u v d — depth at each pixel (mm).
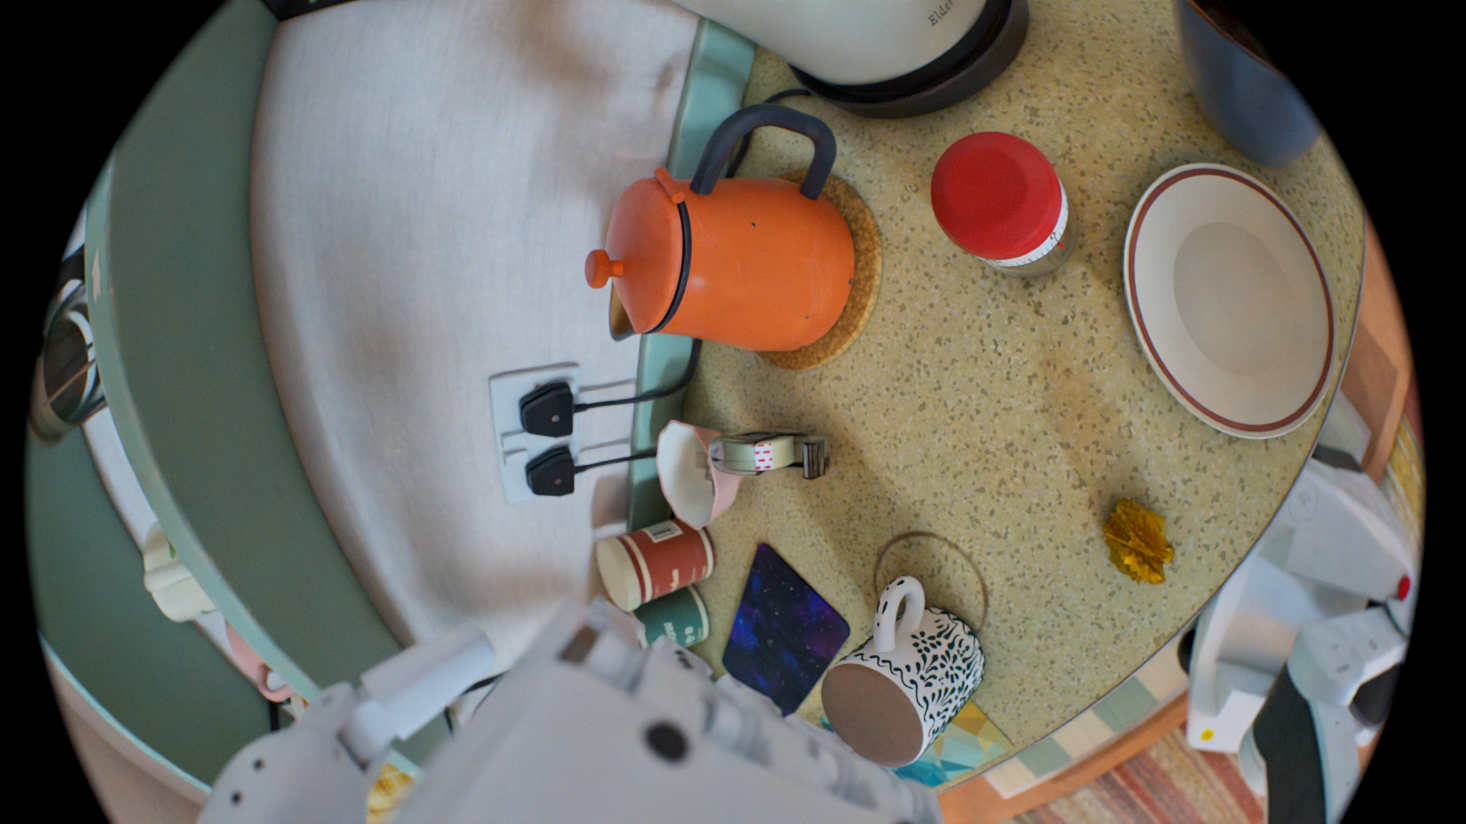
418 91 150
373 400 277
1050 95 110
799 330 266
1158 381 128
